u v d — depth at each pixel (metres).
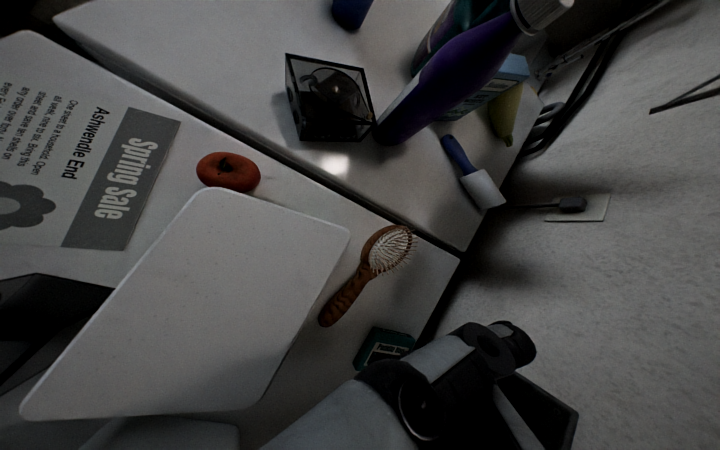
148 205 0.213
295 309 0.163
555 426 0.215
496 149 0.474
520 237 0.426
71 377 0.112
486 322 0.361
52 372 0.109
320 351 0.286
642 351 0.223
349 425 0.053
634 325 0.239
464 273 0.469
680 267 0.243
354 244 0.312
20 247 0.177
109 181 0.200
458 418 0.068
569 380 0.246
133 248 0.207
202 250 0.138
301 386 0.273
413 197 0.365
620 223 0.316
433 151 0.388
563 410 0.219
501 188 0.576
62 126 0.188
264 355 0.152
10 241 0.174
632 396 0.209
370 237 0.317
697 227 0.254
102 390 0.116
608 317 0.258
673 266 0.247
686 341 0.207
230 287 0.144
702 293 0.220
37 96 0.182
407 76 0.366
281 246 0.160
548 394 0.242
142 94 0.213
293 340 0.162
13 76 0.177
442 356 0.086
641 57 0.522
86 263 0.193
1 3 0.735
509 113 0.416
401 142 0.342
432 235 0.390
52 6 0.808
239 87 0.252
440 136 0.398
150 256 0.127
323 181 0.336
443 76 0.185
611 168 0.384
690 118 0.344
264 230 0.155
